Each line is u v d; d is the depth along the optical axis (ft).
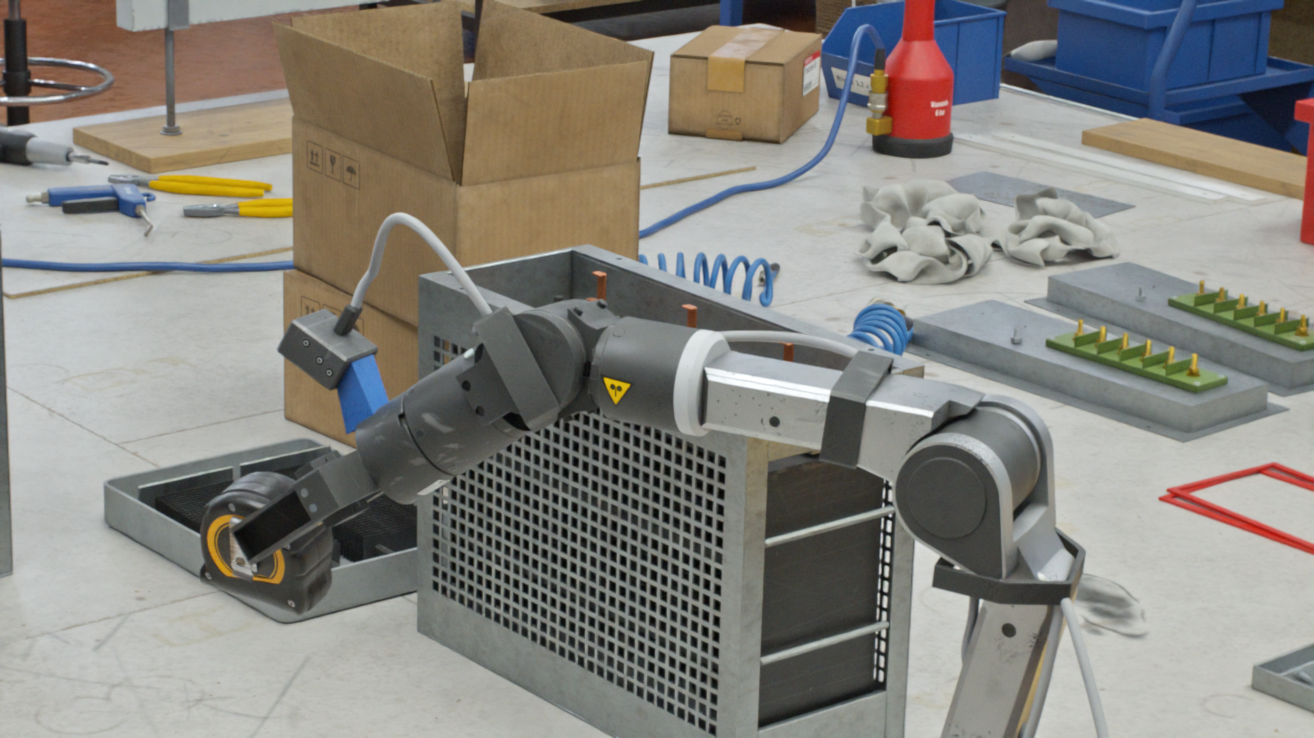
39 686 8.126
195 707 8.024
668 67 15.484
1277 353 10.835
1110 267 11.830
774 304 11.607
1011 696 5.608
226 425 10.143
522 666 8.169
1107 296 11.455
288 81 9.866
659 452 7.851
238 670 8.256
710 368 5.714
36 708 7.994
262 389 10.505
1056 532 5.748
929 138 13.801
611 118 9.417
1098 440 10.214
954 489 5.472
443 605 8.412
